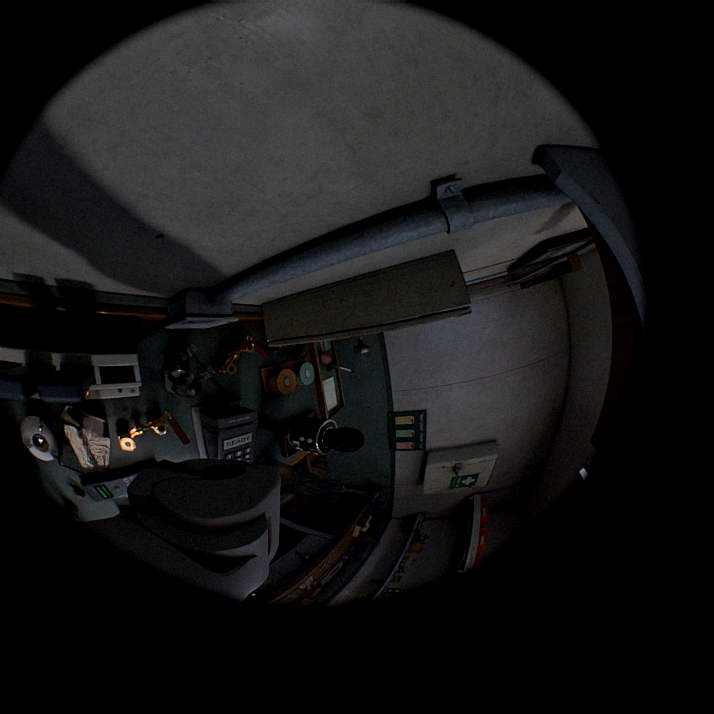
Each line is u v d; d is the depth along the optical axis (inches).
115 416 6.09
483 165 2.15
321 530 26.89
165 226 3.29
